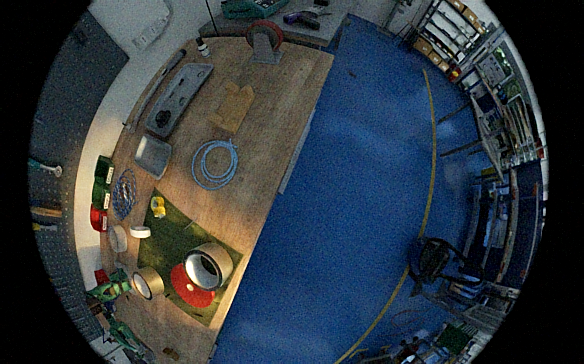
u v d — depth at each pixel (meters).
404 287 1.049
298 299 1.078
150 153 0.363
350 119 1.351
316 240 1.174
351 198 1.229
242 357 0.880
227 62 0.419
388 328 0.935
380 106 1.387
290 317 1.037
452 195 1.211
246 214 0.338
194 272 0.268
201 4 0.372
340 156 1.289
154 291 0.242
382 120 1.357
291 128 0.372
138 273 0.236
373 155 1.292
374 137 1.322
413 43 1.508
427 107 1.419
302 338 0.975
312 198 1.232
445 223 1.155
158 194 0.339
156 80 0.426
